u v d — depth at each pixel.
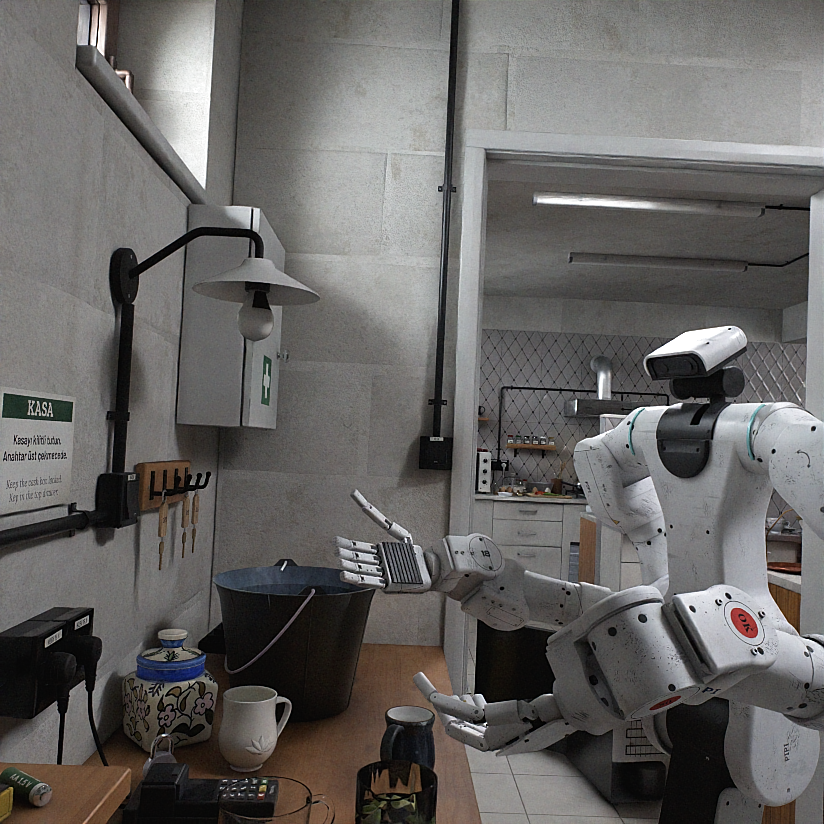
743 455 1.097
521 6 2.089
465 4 2.086
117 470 1.244
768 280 5.778
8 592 0.949
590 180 2.248
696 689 0.680
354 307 2.047
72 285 1.092
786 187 2.232
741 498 1.139
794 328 6.622
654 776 2.858
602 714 0.696
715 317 6.834
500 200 4.201
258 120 2.061
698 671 0.670
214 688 1.300
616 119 2.083
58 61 1.018
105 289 1.211
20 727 0.998
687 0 2.099
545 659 3.314
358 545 1.219
